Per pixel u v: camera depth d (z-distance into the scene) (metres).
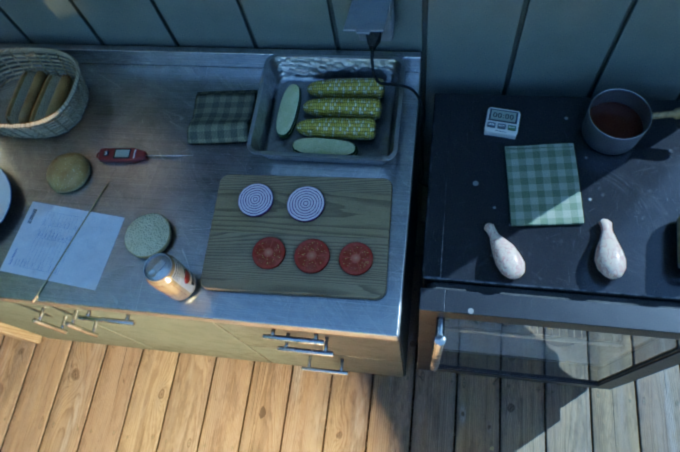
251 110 1.264
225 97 1.288
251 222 1.137
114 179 1.239
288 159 1.195
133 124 1.296
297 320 1.061
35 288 1.151
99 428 1.920
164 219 1.162
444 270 1.097
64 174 1.218
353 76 1.263
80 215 1.211
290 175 1.192
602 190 1.128
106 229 1.189
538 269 1.077
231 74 1.323
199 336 1.516
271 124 1.248
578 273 1.065
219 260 1.110
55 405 1.970
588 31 1.119
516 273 1.042
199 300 1.100
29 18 1.294
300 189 1.146
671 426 1.726
